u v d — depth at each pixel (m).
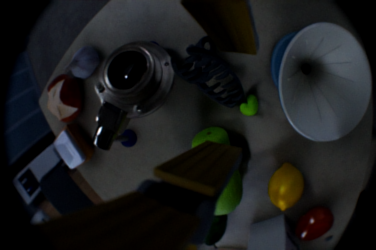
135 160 0.344
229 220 0.367
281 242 0.256
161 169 0.061
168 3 0.190
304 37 0.108
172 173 0.059
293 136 0.233
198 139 0.231
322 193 0.266
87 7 0.893
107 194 0.465
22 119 1.181
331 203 0.272
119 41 0.232
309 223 0.251
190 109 0.258
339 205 0.269
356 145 0.201
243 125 0.248
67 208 0.613
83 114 0.328
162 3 0.191
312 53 0.145
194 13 0.059
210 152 0.088
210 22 0.067
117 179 0.401
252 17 0.058
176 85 0.246
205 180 0.056
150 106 0.197
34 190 1.198
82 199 0.701
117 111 0.191
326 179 0.249
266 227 0.319
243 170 0.286
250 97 0.217
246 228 0.371
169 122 0.278
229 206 0.233
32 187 1.187
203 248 0.491
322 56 0.139
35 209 1.240
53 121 0.385
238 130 0.254
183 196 0.053
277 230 0.290
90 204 0.726
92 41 0.242
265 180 0.284
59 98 0.245
